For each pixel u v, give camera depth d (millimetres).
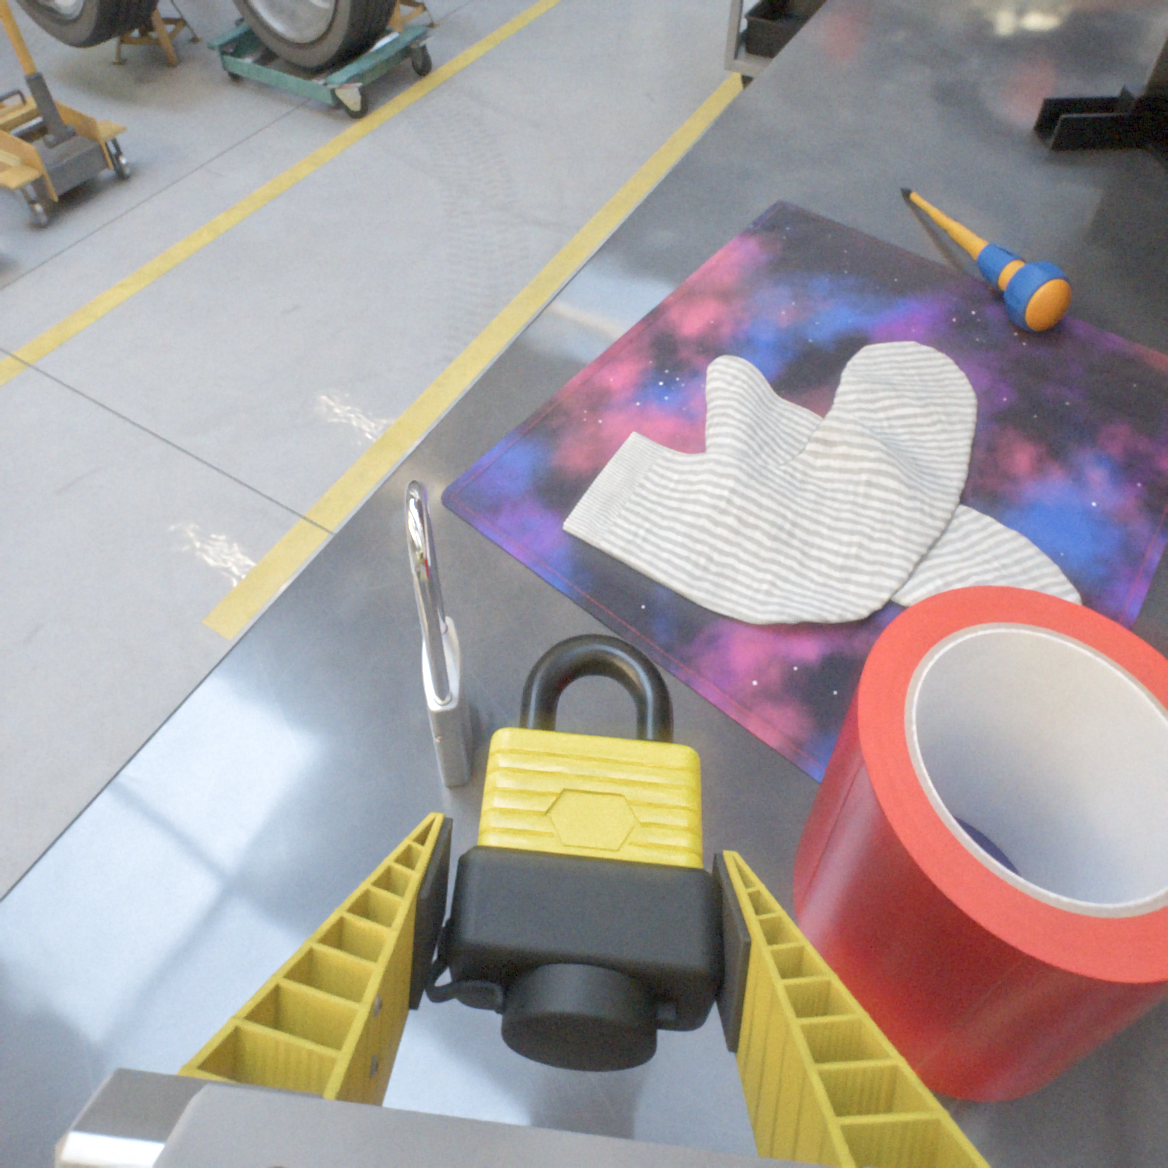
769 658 383
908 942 239
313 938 132
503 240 2121
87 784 1220
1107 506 440
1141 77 772
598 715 367
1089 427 478
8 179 2088
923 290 563
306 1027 120
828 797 274
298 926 313
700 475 437
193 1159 69
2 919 315
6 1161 269
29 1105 279
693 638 391
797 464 442
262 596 1429
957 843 223
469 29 2985
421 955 154
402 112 2576
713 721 365
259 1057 110
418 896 152
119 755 1248
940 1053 260
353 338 1873
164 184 2309
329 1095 101
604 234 2134
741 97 751
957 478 447
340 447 1655
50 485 1596
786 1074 125
